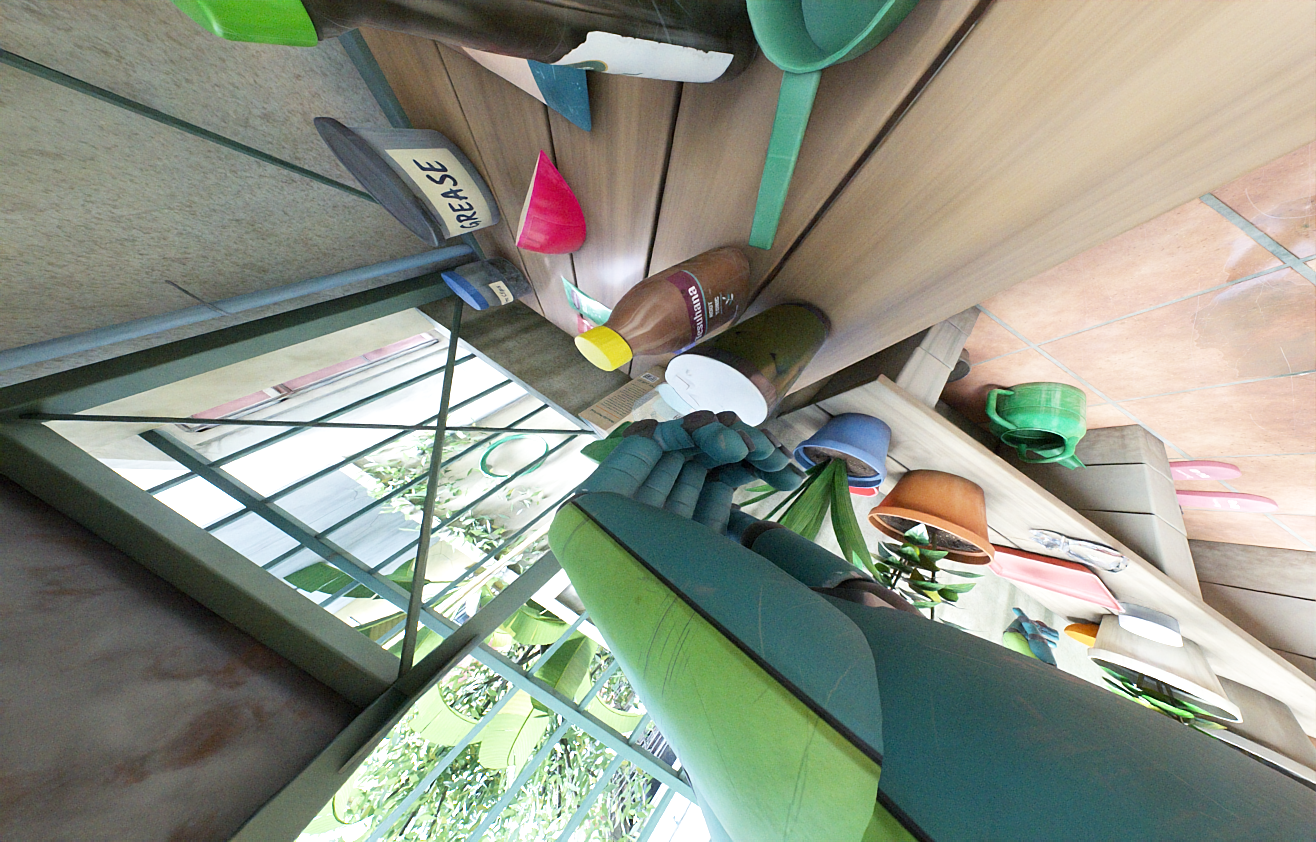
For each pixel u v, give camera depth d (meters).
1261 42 0.075
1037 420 0.683
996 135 0.109
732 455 0.069
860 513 0.687
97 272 0.316
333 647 0.317
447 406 0.455
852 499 0.697
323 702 0.291
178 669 0.251
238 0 0.055
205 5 0.053
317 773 0.229
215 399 0.490
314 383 1.651
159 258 0.335
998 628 0.672
